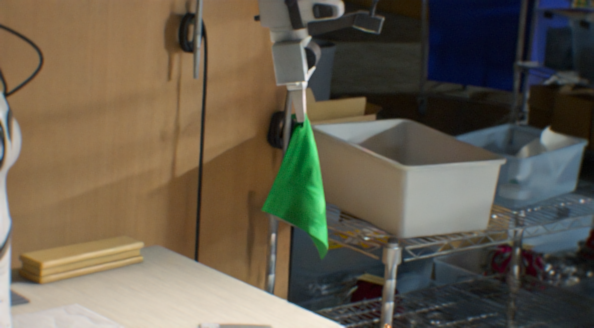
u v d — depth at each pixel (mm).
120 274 3300
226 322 3070
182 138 4039
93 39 3822
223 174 4141
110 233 3966
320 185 2808
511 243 5945
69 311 3068
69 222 3886
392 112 9183
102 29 3831
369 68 10387
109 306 3113
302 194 2792
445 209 3921
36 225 3832
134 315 3075
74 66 3805
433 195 3892
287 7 2699
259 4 2734
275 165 4240
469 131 8849
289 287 4255
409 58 10811
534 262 5880
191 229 4115
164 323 3043
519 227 4049
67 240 3893
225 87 4088
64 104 3810
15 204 3785
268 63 4156
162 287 3240
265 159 4215
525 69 8890
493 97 9764
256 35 4114
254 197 4219
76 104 3830
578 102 8186
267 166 4224
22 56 3715
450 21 8965
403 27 11991
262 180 4224
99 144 3893
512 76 8919
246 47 4102
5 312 2810
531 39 8815
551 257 6313
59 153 3829
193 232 4121
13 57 3701
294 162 2785
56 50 3766
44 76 3761
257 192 4222
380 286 5265
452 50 9003
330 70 8808
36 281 3212
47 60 3757
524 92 8892
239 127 4141
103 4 3818
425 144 4220
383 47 11143
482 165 3923
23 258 3233
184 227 4100
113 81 3880
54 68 3773
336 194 4103
